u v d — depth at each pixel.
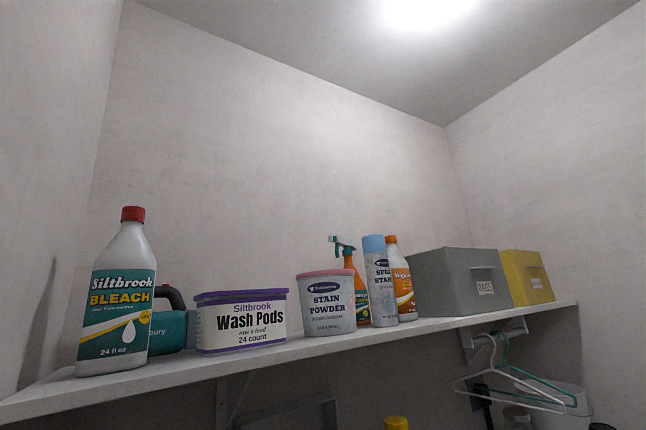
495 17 1.060
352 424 0.833
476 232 1.489
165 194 0.761
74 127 0.502
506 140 1.406
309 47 1.102
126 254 0.464
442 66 1.258
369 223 1.132
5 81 0.273
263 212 0.898
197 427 0.641
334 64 1.190
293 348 0.474
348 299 0.638
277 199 0.940
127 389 0.349
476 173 1.519
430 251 0.879
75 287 0.608
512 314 0.854
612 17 1.115
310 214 0.992
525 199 1.310
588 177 1.132
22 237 0.344
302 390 0.788
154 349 0.558
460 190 1.588
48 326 0.484
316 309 0.619
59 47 0.398
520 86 1.376
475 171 1.525
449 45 1.156
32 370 0.434
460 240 1.435
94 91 0.620
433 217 1.376
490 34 1.127
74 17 0.448
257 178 0.925
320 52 1.128
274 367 0.768
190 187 0.801
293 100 1.125
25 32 0.302
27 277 0.372
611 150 1.084
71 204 0.535
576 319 1.124
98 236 0.656
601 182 1.099
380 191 1.230
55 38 0.381
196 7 0.925
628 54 1.073
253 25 0.998
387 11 0.996
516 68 1.315
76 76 0.485
